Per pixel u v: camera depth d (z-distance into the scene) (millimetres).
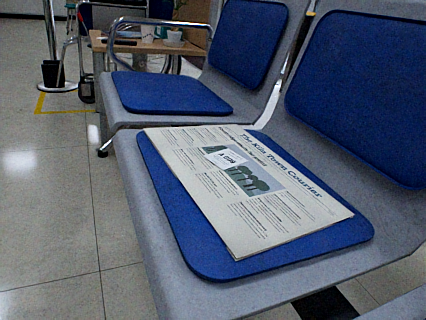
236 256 342
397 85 484
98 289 743
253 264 350
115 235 920
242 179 506
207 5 1263
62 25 5363
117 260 835
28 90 1993
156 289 336
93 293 731
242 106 952
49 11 1824
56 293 714
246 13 937
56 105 1808
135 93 839
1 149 1274
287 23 790
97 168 1243
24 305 673
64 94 2002
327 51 628
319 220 438
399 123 477
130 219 995
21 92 1942
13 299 681
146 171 528
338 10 617
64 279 754
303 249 388
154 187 489
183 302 308
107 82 981
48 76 1719
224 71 1060
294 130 741
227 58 1028
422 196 458
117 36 1329
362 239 439
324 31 641
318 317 412
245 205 439
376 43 525
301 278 368
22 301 681
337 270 391
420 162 445
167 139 593
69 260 810
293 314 748
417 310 350
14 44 3350
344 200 534
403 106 473
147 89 890
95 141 1453
